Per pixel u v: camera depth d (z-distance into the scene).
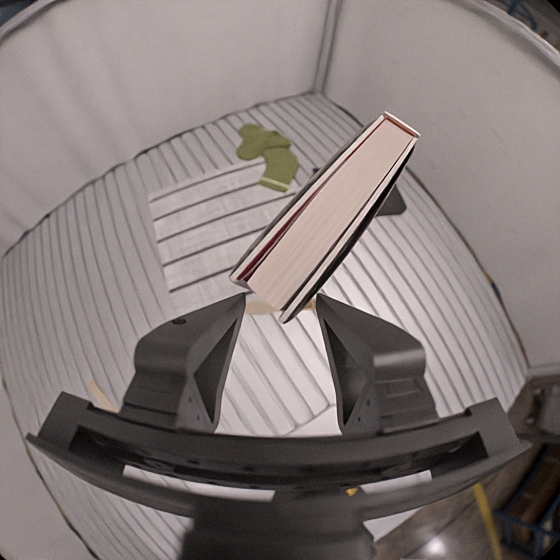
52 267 0.520
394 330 0.083
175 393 0.066
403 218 0.602
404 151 0.116
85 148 0.503
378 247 0.565
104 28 0.260
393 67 0.466
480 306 0.526
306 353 0.483
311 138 0.676
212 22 0.388
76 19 0.197
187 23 0.358
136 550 0.286
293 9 0.423
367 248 0.568
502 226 0.451
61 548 0.181
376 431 0.058
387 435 0.056
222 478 0.063
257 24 0.445
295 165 0.628
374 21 0.396
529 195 0.339
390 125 0.122
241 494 0.371
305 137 0.676
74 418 0.053
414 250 0.573
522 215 0.379
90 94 0.383
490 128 0.350
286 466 0.050
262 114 0.722
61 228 0.556
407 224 0.599
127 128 0.547
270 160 0.630
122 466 0.067
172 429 0.057
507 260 0.471
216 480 0.063
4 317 0.457
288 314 0.110
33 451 0.342
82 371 0.440
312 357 0.480
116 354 0.461
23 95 0.255
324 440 0.058
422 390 0.063
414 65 0.411
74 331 0.468
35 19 0.127
